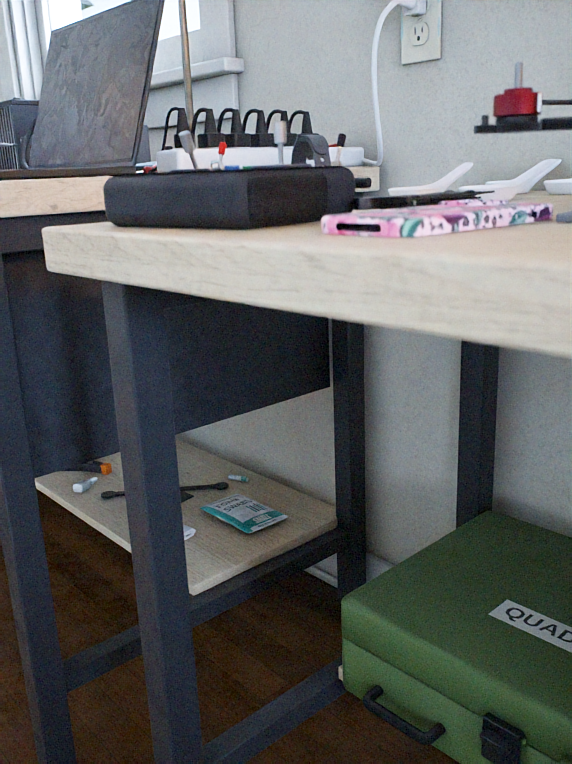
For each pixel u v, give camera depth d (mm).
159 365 657
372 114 1154
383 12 991
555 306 285
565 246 330
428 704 782
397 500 1300
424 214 418
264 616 1360
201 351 1063
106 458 1651
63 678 956
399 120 1118
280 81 1289
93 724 1108
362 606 837
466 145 1041
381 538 1352
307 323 1197
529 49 942
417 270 332
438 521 1238
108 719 1117
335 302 376
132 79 916
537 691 692
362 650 843
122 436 679
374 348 1261
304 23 1218
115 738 1079
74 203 825
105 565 1563
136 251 511
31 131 1353
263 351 1144
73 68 1040
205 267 454
